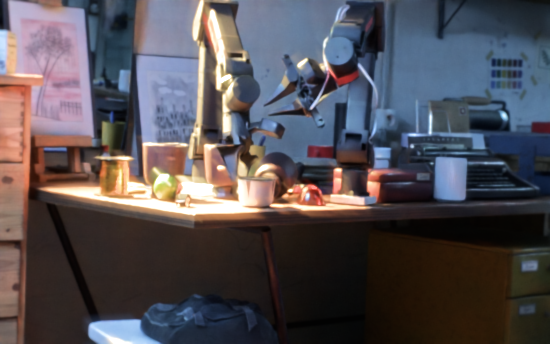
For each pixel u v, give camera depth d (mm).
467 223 4006
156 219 2463
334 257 4001
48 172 3195
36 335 3294
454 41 4307
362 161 2702
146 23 3451
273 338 2565
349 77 2480
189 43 3554
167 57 3498
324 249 3969
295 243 3884
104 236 3412
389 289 3435
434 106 3532
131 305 3489
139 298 3506
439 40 4256
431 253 3314
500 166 3221
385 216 2715
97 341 2654
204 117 2847
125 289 3472
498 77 4477
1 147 2734
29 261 3263
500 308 3134
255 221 2469
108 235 3421
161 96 3466
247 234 3752
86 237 3374
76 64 3179
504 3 4470
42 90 3080
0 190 2724
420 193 2906
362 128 2706
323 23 3893
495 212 2965
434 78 4253
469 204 2902
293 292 3894
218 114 2855
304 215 2556
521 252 3124
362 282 4095
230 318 2541
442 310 3285
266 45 3745
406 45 4149
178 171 2661
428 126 3584
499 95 4488
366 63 2742
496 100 4259
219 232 3679
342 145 2700
